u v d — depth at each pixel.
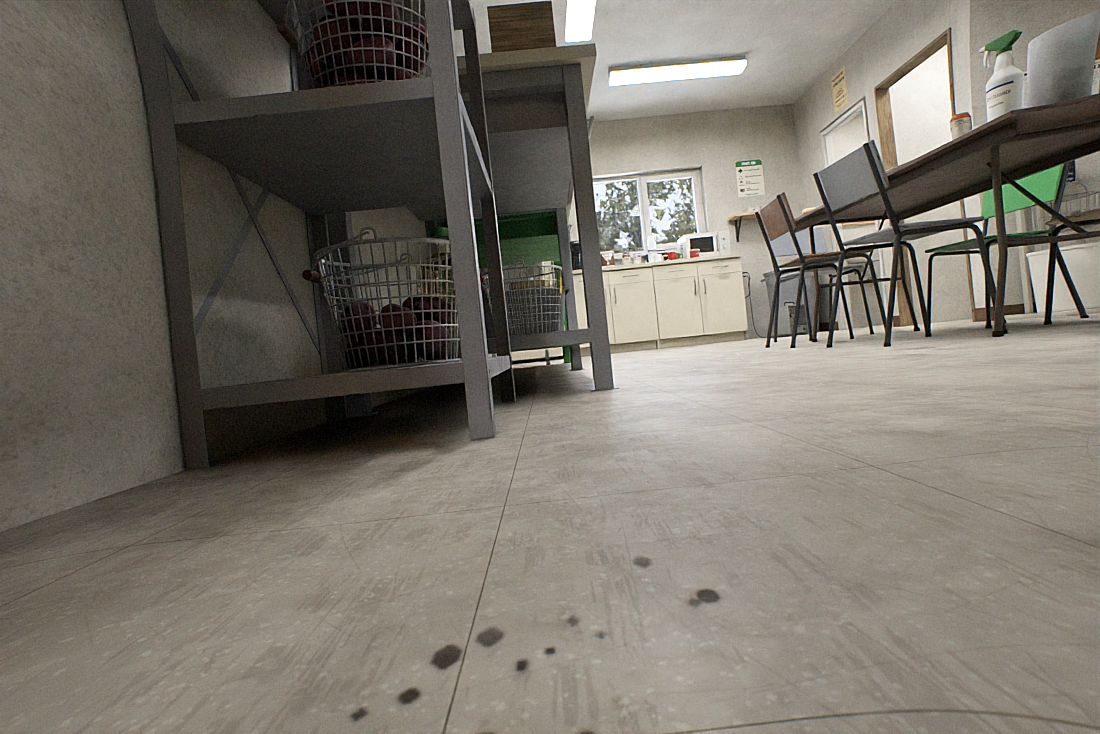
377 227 2.150
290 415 1.281
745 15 4.743
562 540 0.389
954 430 0.602
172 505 0.633
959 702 0.192
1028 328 2.531
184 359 0.890
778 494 0.443
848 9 4.805
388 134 1.026
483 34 4.649
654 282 6.163
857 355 1.933
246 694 0.238
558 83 1.580
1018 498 0.377
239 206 1.148
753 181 6.766
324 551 0.419
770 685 0.207
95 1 0.844
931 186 2.910
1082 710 0.195
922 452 0.524
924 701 0.193
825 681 0.206
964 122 2.277
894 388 0.990
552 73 1.579
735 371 1.777
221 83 1.122
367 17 0.965
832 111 5.914
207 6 1.108
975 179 2.853
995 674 0.206
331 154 1.092
